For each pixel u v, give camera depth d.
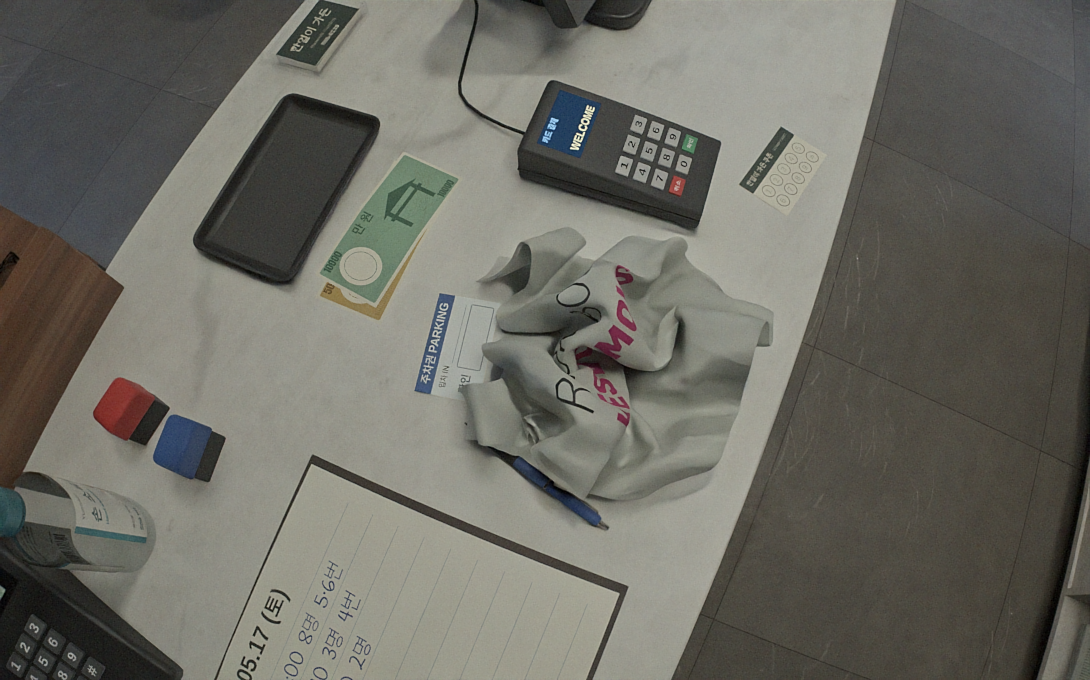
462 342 0.579
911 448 1.464
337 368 0.572
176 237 0.616
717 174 0.635
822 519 1.415
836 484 1.440
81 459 0.542
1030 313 1.577
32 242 0.488
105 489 0.534
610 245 0.610
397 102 0.665
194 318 0.588
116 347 0.578
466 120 0.656
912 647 1.314
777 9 0.712
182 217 0.624
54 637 0.442
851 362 1.535
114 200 1.694
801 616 1.346
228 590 0.508
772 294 0.594
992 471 1.442
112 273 0.604
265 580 0.502
